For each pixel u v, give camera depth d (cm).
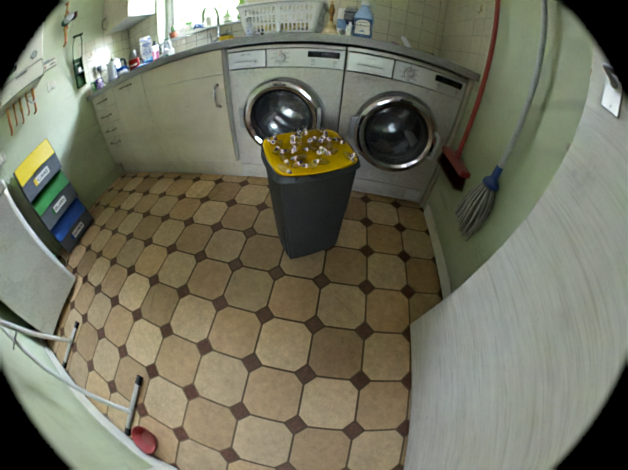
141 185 131.5
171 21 87.3
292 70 81.2
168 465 26.1
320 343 70.8
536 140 33.6
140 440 29.6
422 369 55.1
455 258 80.8
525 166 40.4
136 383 46.2
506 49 32.7
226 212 113.8
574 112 15.0
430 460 26.5
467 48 58.0
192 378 56.2
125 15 46.2
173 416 43.6
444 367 44.1
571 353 9.0
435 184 109.8
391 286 87.9
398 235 108.3
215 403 51.4
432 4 61.8
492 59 43.5
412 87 75.7
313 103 89.4
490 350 29.6
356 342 71.3
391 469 34.8
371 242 104.3
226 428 45.5
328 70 79.2
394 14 76.8
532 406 11.2
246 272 89.4
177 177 137.4
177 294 78.6
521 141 40.7
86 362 43.4
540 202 23.0
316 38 62.2
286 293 84.1
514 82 36.3
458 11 50.5
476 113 61.4
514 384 18.6
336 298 83.6
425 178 111.6
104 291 71.4
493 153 57.1
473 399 27.4
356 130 95.1
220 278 86.3
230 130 105.7
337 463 38.9
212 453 36.9
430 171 107.3
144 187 129.6
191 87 85.3
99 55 62.1
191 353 62.8
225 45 65.4
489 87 51.7
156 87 83.1
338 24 79.3
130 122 101.1
